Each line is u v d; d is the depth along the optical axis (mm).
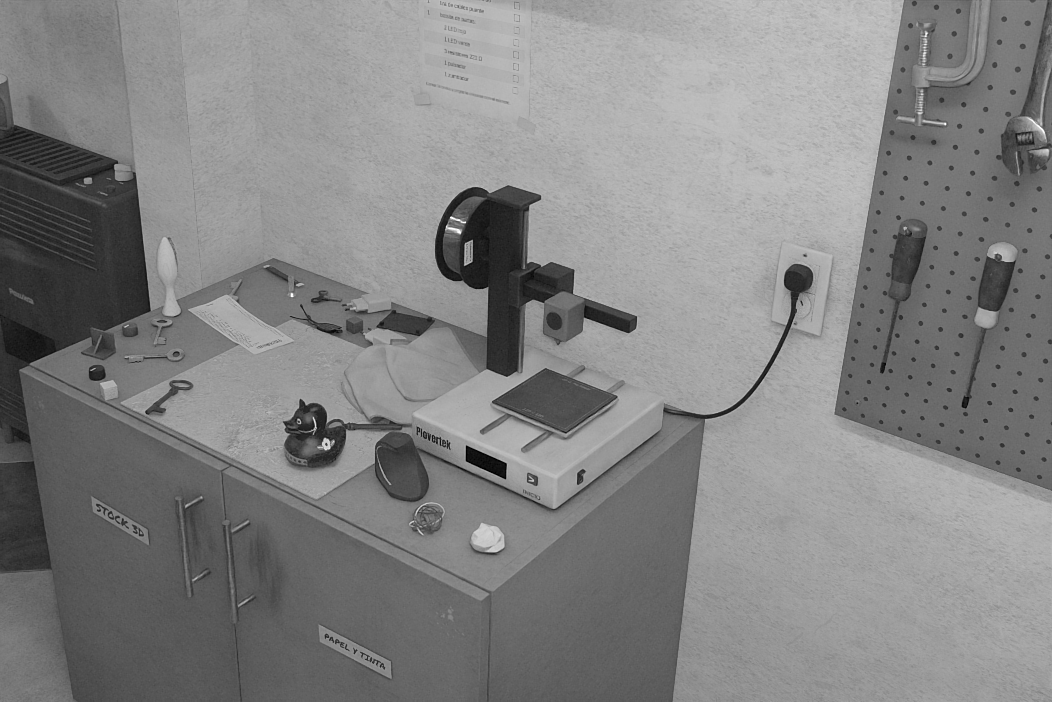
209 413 1948
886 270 1704
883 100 1646
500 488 1806
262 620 1902
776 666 2089
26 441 3254
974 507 1778
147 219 2386
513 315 1910
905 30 1576
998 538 1774
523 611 1693
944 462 1780
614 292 2007
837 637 1996
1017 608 1795
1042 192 1550
